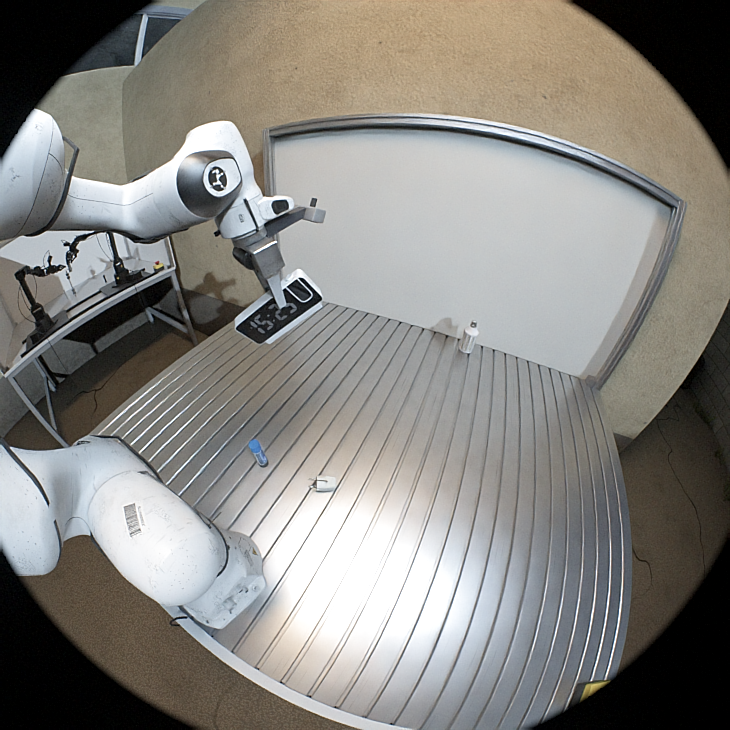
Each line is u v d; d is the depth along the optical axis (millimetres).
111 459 183
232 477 548
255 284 1580
